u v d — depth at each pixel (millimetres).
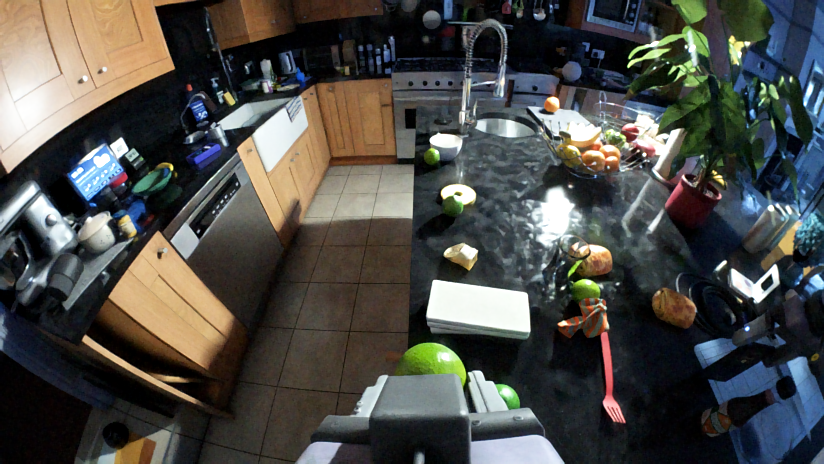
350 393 1195
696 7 382
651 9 1747
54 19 327
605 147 781
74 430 691
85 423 737
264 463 950
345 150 2548
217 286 1068
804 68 1265
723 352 376
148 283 711
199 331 944
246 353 1322
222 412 1003
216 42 1424
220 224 1093
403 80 2071
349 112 2272
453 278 550
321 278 1692
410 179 2506
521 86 2066
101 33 551
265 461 956
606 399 359
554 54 2308
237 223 1217
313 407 1142
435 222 677
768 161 2356
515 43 2271
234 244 1195
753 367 337
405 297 1580
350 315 1499
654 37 1831
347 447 86
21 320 480
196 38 1343
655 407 339
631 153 984
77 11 405
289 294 1604
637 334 436
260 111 1859
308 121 2016
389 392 90
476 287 482
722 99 366
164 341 757
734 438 261
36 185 475
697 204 592
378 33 2253
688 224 637
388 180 2503
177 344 814
